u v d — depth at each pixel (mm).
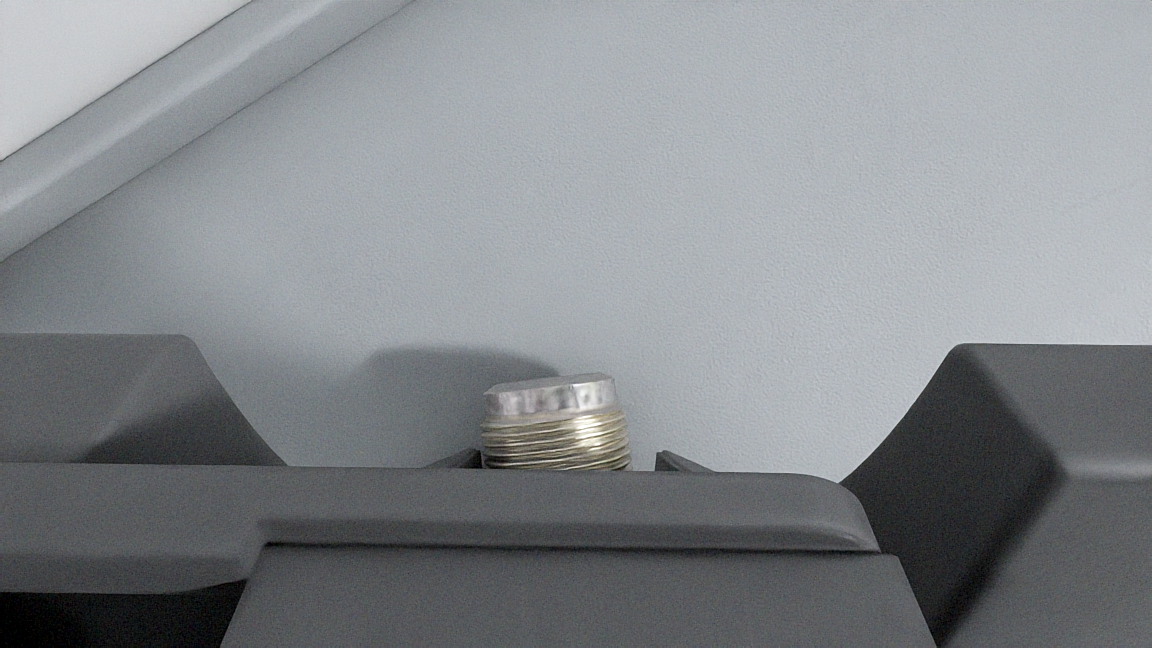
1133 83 159
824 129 165
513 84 173
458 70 174
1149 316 156
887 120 164
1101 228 158
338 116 177
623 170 169
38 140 163
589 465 134
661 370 166
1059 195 159
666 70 169
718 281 165
